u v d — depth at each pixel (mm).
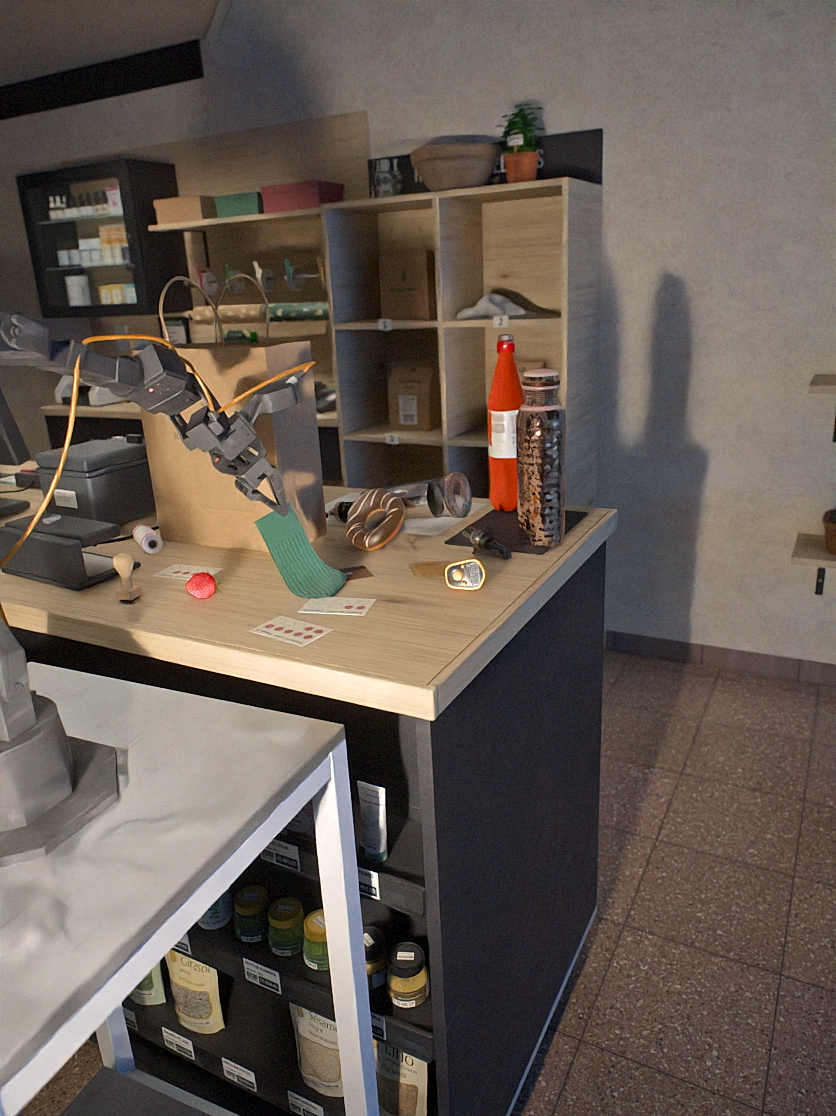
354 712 1092
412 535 1352
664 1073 1444
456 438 2735
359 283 2892
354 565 1223
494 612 1025
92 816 735
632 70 2436
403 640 960
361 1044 988
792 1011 1550
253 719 892
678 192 2479
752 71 2297
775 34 2247
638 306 2636
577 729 1408
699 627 2873
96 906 631
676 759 2360
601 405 2792
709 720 2552
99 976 574
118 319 3687
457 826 971
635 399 2732
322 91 2912
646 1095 1407
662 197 2504
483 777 1030
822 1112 1363
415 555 1253
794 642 2734
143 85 3243
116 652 1293
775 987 1603
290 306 3088
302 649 950
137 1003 1401
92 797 753
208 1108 1194
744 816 2102
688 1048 1487
